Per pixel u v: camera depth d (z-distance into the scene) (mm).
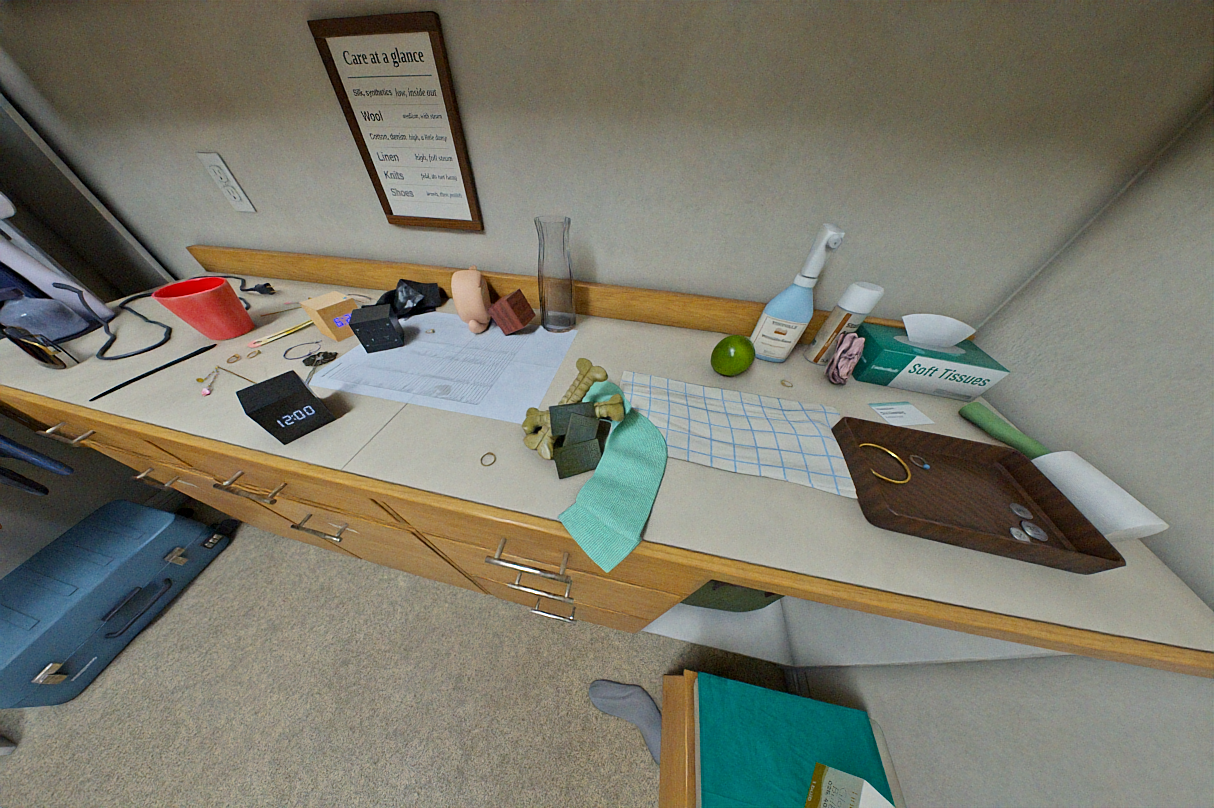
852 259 500
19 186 706
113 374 457
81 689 757
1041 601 261
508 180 524
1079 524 291
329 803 664
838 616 699
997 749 399
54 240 815
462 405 430
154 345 512
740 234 510
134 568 844
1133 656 233
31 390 422
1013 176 384
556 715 798
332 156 551
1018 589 269
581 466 347
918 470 366
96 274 904
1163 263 325
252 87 491
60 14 452
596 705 809
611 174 487
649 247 557
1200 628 243
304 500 529
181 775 674
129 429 377
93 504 972
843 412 450
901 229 456
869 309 459
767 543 297
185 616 913
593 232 559
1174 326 312
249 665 838
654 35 368
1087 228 398
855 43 338
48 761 663
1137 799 277
